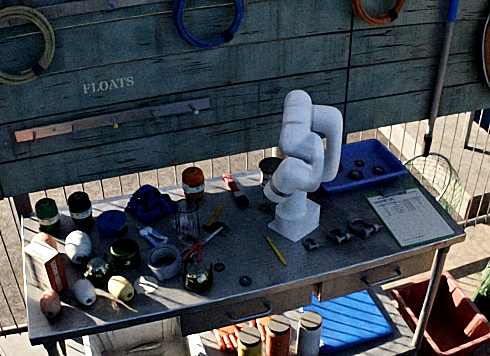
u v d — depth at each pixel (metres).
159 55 2.007
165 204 2.134
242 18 1.964
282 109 2.274
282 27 2.084
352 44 2.212
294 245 1.998
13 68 1.849
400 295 2.757
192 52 2.029
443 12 2.258
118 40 1.920
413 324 2.577
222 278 1.873
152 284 1.849
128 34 1.920
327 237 2.029
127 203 2.151
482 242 3.282
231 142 2.282
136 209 2.121
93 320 1.722
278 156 2.518
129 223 2.096
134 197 2.173
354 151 2.433
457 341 2.691
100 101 2.017
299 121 1.666
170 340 2.456
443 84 2.459
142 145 2.166
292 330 2.509
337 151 1.833
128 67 1.983
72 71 1.925
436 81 2.406
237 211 2.150
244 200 2.175
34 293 1.806
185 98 2.119
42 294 1.732
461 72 2.455
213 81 2.116
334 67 2.242
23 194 2.133
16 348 2.673
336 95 2.318
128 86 2.021
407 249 1.970
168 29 1.956
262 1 2.007
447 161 2.680
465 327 2.663
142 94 2.055
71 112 2.006
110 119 2.058
